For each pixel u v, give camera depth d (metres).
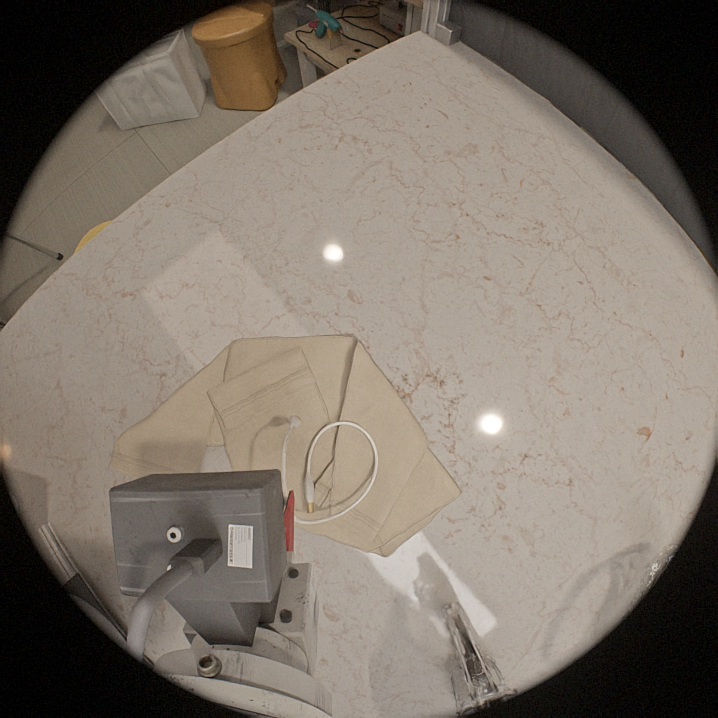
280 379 0.435
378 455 0.403
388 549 0.392
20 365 0.453
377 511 0.392
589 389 0.433
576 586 0.379
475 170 0.508
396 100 0.542
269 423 0.426
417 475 0.406
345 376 0.440
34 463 0.421
